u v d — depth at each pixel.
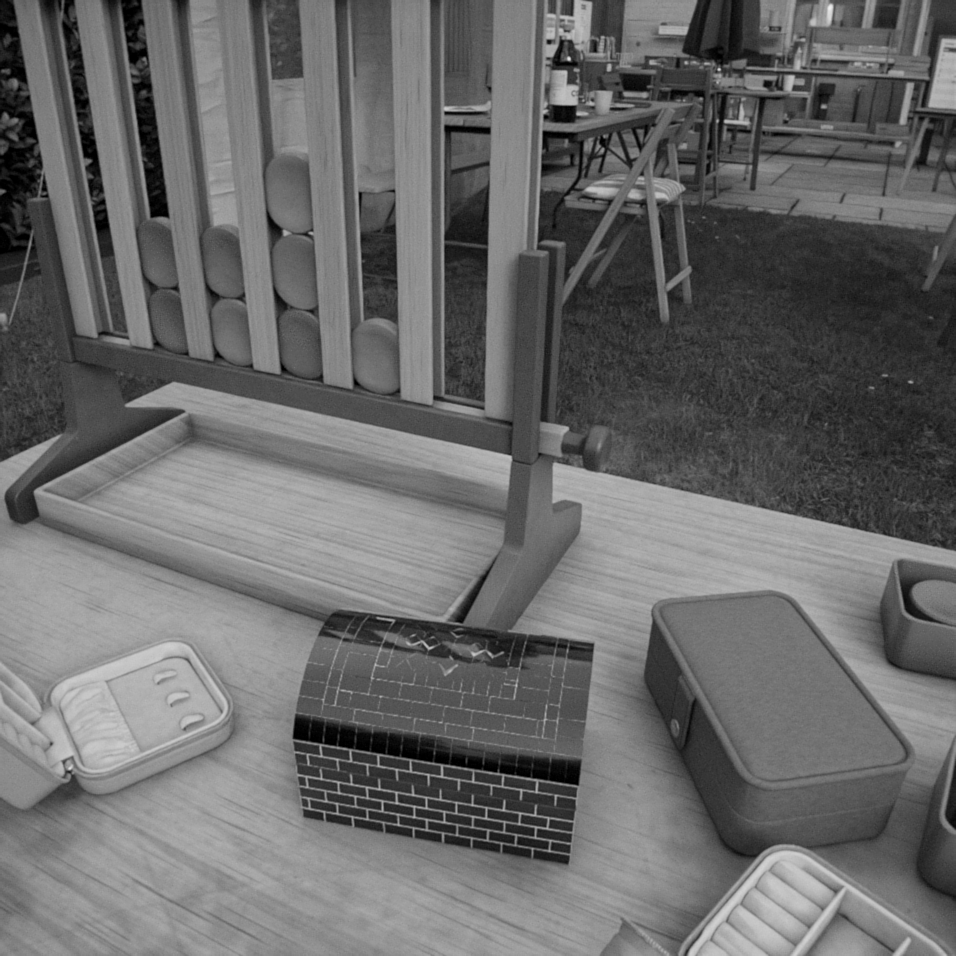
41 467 0.737
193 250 0.636
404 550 0.694
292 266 0.610
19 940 0.387
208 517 0.736
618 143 9.573
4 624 0.605
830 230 5.141
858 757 0.425
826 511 1.981
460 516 0.745
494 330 0.552
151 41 0.572
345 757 0.428
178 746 0.484
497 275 0.534
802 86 10.787
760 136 6.360
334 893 0.417
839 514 1.969
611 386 2.683
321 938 0.395
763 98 6.235
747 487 2.084
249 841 0.444
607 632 0.610
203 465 0.826
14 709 0.482
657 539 0.726
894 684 0.561
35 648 0.582
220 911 0.406
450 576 0.661
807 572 0.683
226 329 0.665
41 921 0.397
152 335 0.711
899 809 0.466
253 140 0.571
